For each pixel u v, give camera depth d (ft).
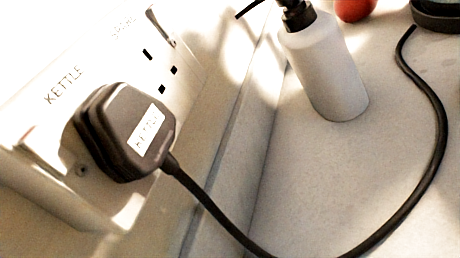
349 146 1.021
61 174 0.453
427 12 1.205
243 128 1.113
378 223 0.792
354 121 1.087
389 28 1.364
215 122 1.067
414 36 1.232
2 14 0.575
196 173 0.926
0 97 0.542
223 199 0.922
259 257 0.718
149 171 0.511
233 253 0.903
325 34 0.920
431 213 0.739
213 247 0.837
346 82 1.015
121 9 0.630
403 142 0.919
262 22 1.628
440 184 0.775
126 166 0.483
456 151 0.812
